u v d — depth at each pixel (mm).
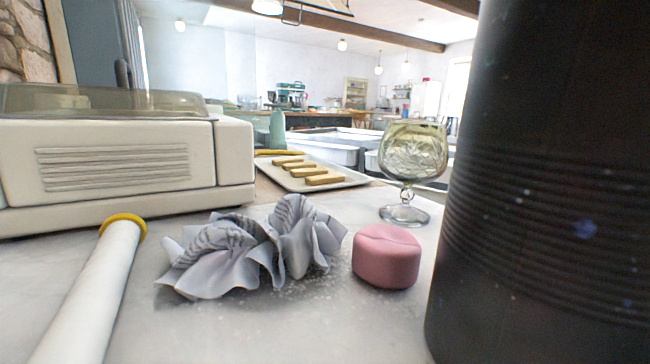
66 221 254
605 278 83
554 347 94
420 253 202
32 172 234
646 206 76
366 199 407
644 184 74
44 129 231
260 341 156
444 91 7859
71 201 254
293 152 700
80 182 252
